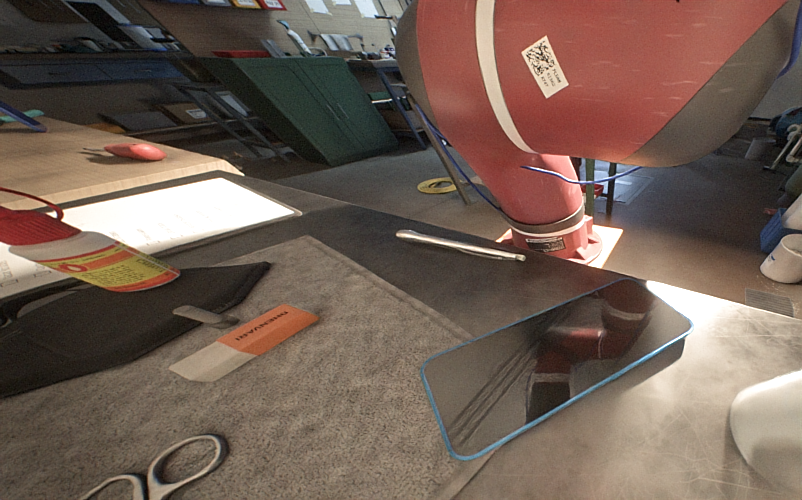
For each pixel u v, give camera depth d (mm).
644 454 125
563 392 134
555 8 144
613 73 154
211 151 2785
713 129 180
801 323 186
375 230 267
